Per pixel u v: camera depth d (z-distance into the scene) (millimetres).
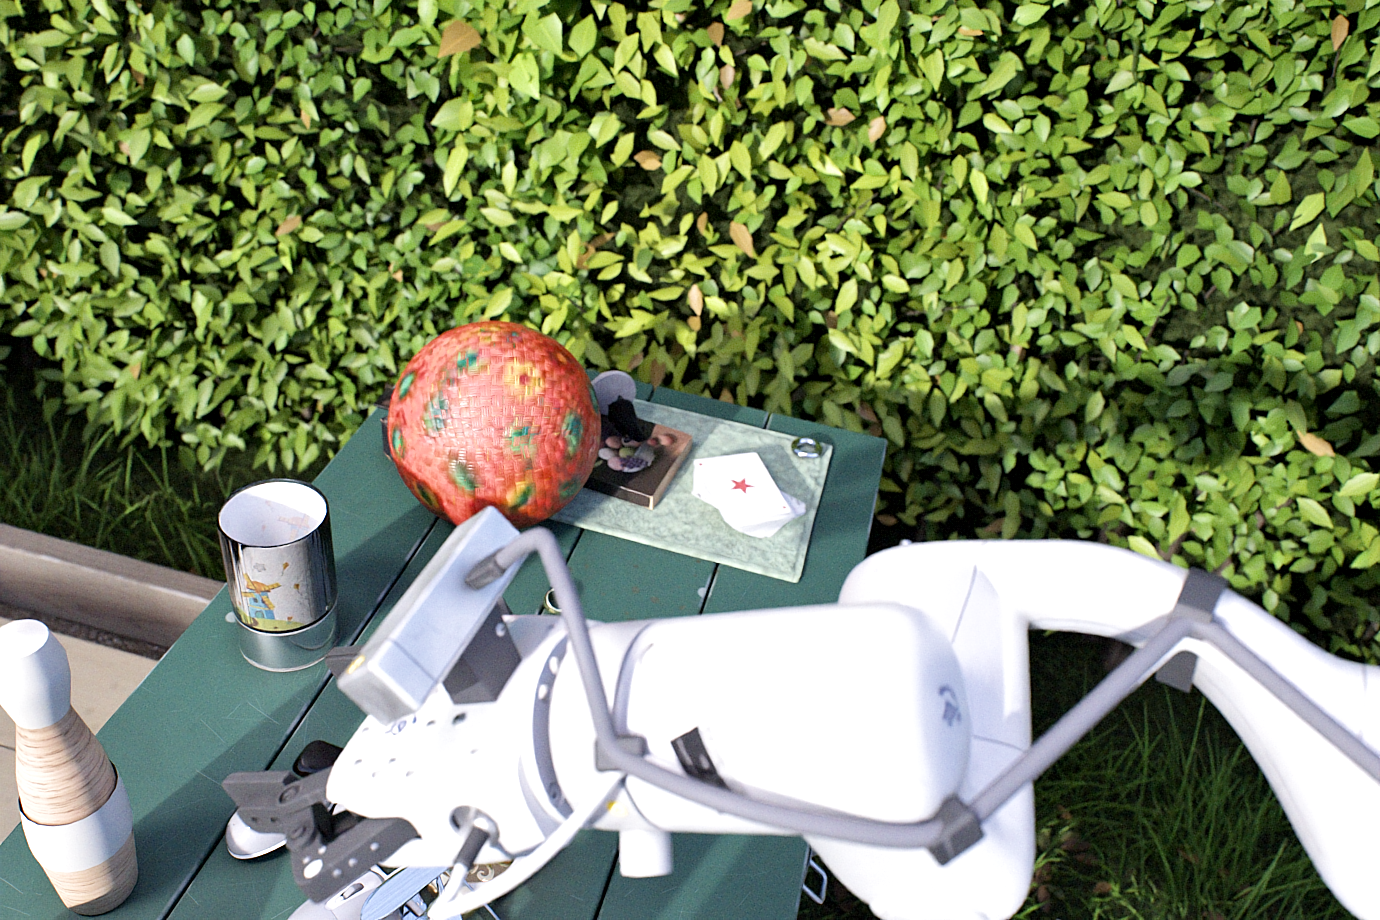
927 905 405
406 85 1477
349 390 1716
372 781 441
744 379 1438
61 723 617
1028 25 1208
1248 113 1236
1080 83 1241
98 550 1562
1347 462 1310
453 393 891
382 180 1596
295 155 1563
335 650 552
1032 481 1523
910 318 1542
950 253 1375
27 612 1622
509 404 888
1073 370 1364
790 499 1062
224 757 798
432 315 1774
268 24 1349
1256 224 1241
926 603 434
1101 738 1620
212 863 736
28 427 1946
